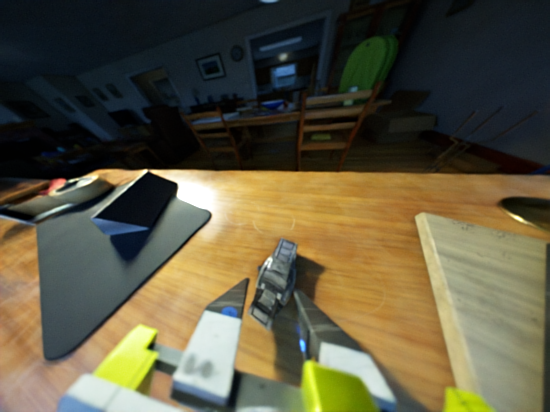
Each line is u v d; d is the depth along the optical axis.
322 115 0.907
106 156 3.353
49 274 0.183
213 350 0.061
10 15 1.528
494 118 1.108
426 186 0.219
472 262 0.120
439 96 1.529
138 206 0.232
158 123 1.748
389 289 0.123
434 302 0.112
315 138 1.198
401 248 0.149
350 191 0.235
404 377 0.087
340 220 0.190
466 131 1.283
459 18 1.369
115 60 3.206
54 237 0.243
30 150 3.437
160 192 0.282
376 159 1.442
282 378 0.093
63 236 0.242
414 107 1.770
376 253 0.149
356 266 0.142
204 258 0.173
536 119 0.918
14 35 1.846
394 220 0.178
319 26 3.316
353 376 0.052
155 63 3.072
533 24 0.943
